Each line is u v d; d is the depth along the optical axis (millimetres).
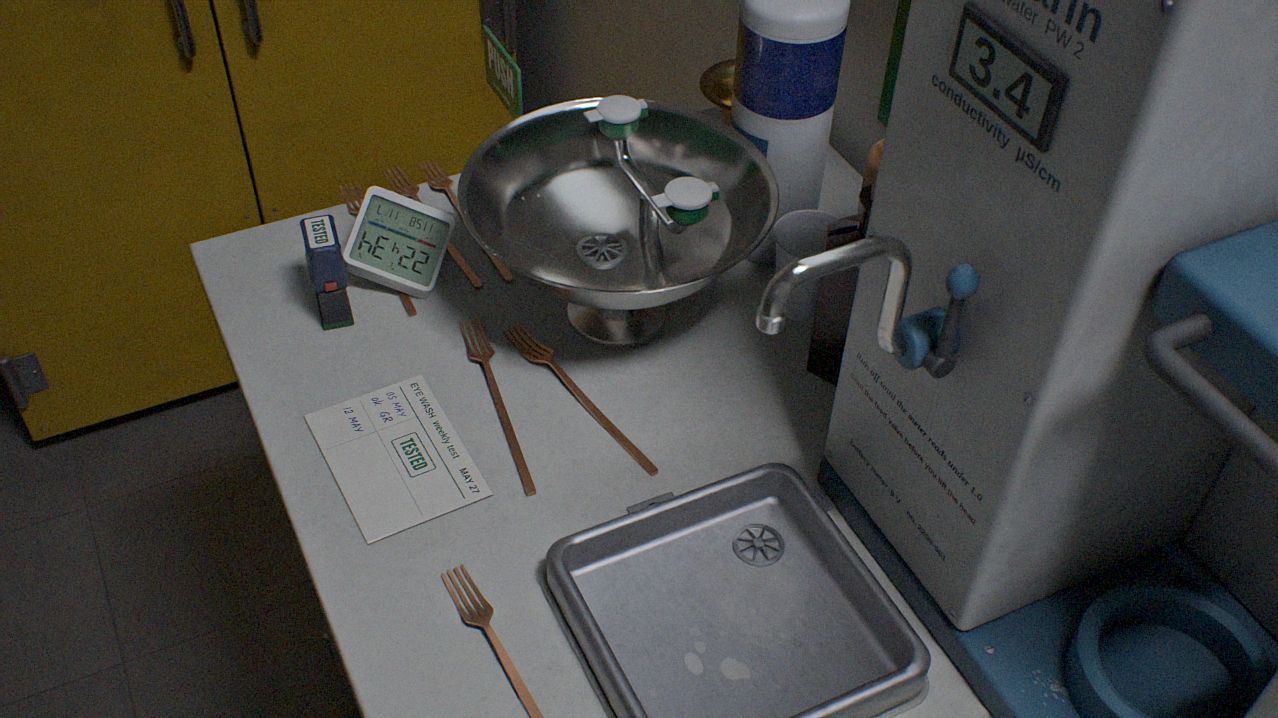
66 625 1970
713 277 1001
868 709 859
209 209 2002
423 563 960
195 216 1999
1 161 1802
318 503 999
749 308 1166
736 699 879
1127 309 689
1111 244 639
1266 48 587
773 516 992
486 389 1088
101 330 2062
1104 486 826
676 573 952
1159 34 562
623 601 934
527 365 1110
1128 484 840
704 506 974
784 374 1108
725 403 1082
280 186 2031
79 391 2122
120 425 2262
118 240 1967
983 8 664
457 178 1296
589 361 1114
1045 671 870
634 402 1081
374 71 1969
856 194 1289
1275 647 886
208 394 2319
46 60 1736
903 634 884
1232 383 646
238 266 1194
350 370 1101
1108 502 845
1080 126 625
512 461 1032
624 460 1035
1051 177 655
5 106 1753
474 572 955
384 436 1045
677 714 870
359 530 981
